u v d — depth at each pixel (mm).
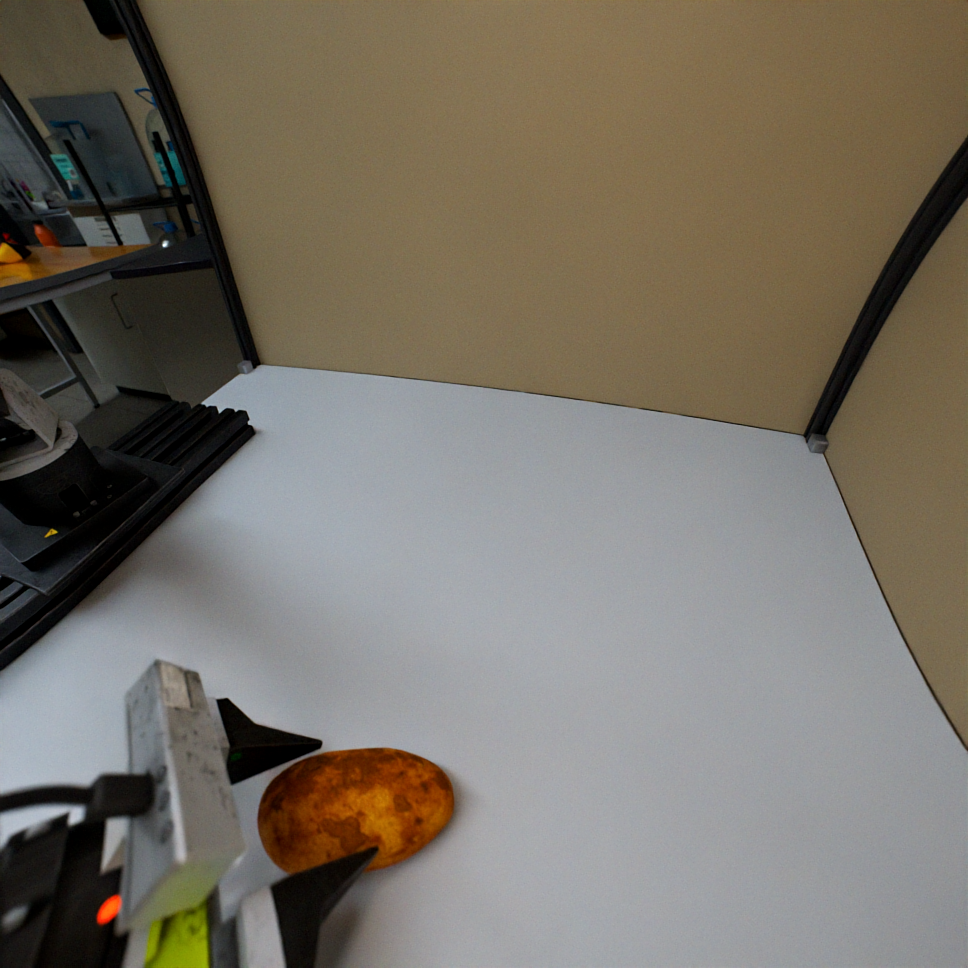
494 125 448
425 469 535
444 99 445
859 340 443
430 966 207
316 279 645
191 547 453
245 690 331
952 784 256
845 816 245
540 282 550
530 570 416
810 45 340
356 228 575
